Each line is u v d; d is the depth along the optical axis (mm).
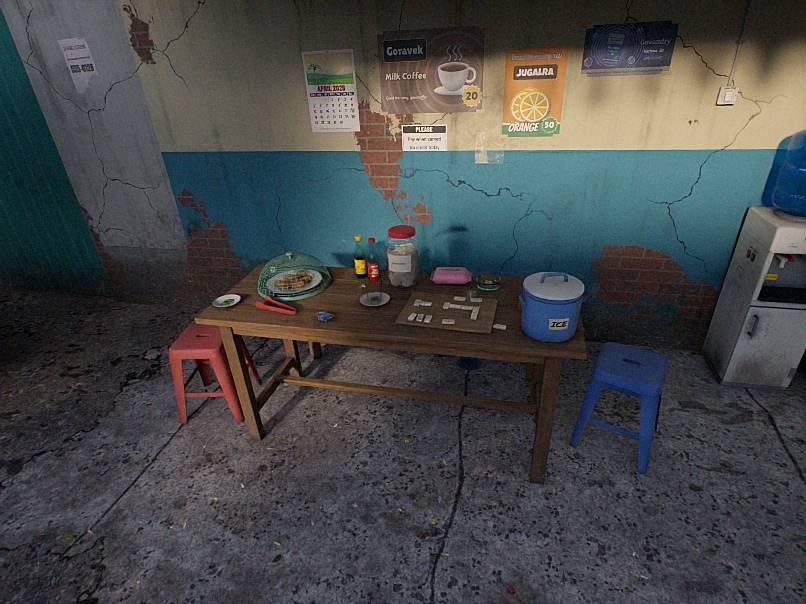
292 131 2725
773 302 2200
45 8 2710
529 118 2394
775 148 2211
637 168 2388
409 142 2596
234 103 2724
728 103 2141
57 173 3352
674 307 2701
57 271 3850
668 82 2182
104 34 2704
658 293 2683
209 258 3322
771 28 2002
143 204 3231
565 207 2568
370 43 2398
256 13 2456
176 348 2265
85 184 3264
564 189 2523
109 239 3460
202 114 2804
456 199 2690
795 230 2028
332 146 2712
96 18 2669
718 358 2519
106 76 2829
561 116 2357
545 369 1698
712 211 2405
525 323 1686
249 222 3096
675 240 2518
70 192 3425
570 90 2291
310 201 2915
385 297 1994
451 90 2416
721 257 2505
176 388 2346
